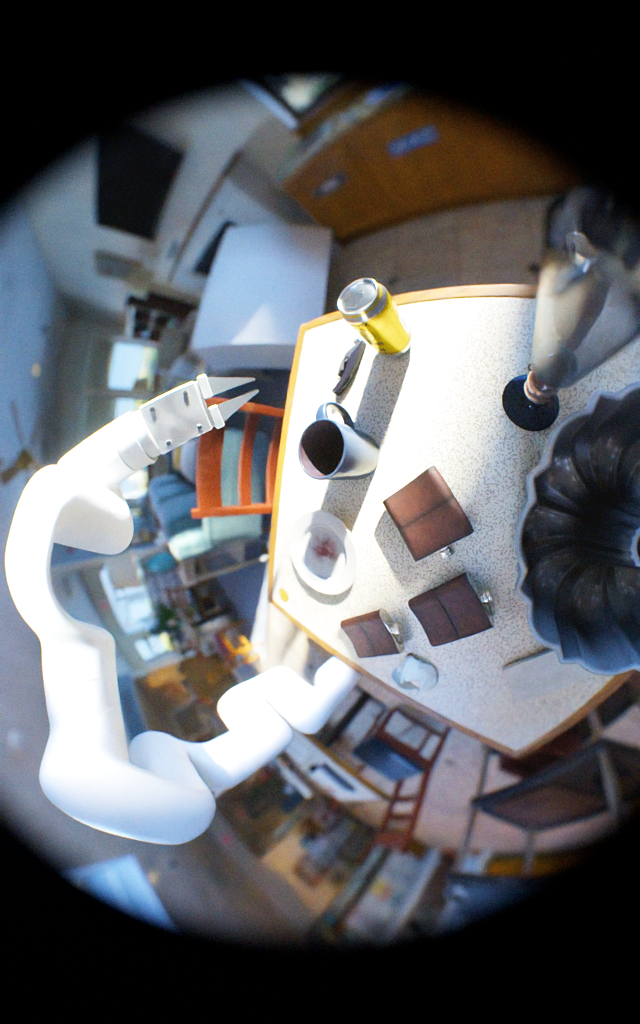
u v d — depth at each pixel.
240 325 0.840
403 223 0.529
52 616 0.079
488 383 0.179
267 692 0.339
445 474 0.242
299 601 0.481
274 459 0.746
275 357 1.063
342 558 0.370
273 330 0.868
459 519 0.214
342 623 0.362
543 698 0.132
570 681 0.106
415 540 0.258
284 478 0.458
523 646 0.170
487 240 0.326
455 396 0.212
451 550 0.231
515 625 0.182
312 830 1.465
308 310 0.845
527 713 0.144
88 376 2.063
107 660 0.121
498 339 0.151
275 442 0.719
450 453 0.233
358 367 0.299
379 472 0.309
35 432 0.990
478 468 0.211
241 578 2.381
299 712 0.292
